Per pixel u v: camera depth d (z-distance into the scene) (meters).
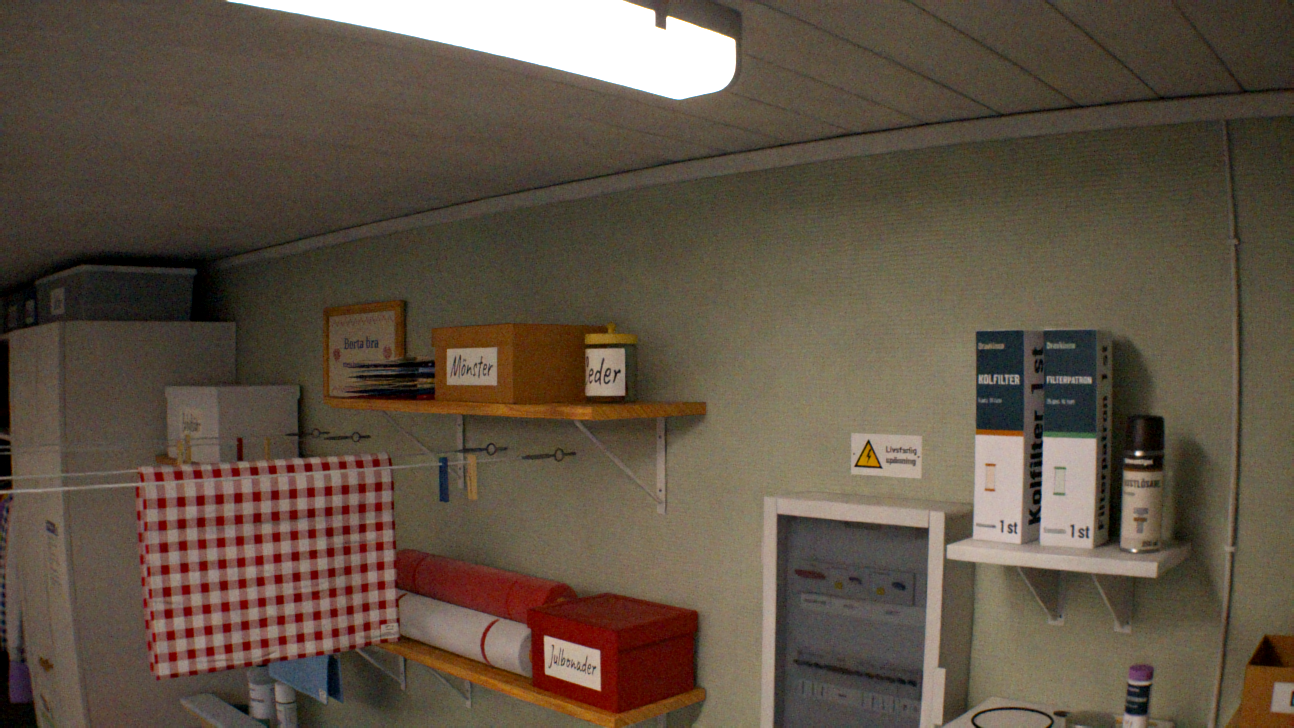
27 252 2.599
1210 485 1.193
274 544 1.706
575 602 1.819
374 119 1.411
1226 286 1.173
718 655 1.748
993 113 1.368
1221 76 1.083
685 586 1.795
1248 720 0.990
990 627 1.410
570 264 1.975
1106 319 1.290
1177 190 1.213
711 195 1.740
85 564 2.613
